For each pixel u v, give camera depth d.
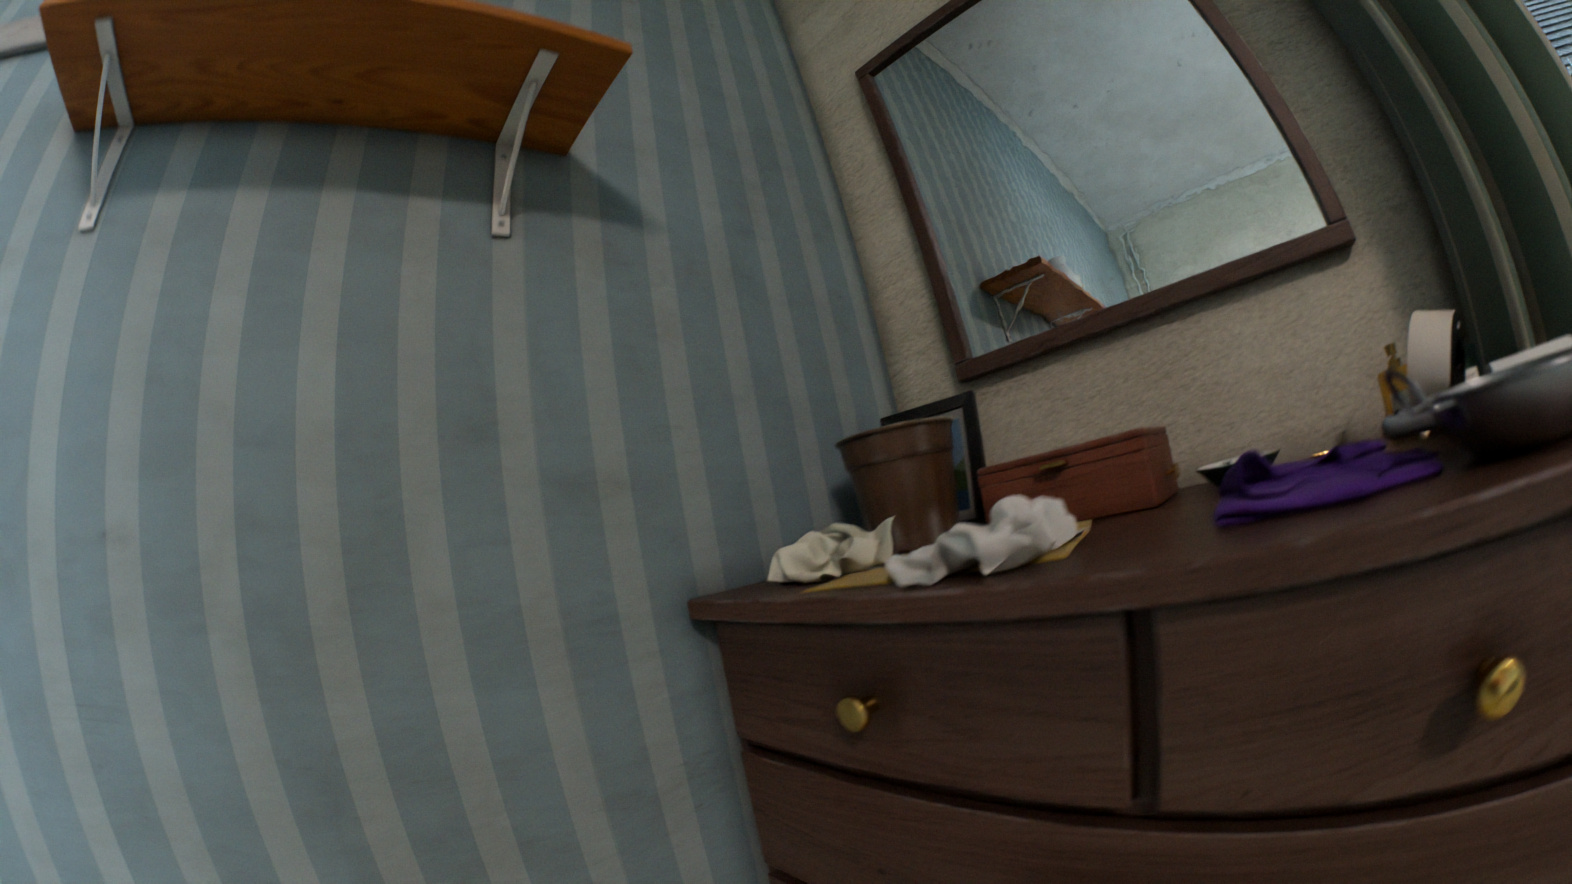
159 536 0.280
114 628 0.228
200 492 0.315
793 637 0.479
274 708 0.318
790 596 0.477
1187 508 0.393
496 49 0.431
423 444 0.470
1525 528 0.068
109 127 0.231
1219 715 0.207
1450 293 0.259
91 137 0.215
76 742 0.163
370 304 0.455
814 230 0.949
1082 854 0.260
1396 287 0.326
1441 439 0.207
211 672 0.287
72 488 0.218
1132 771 0.250
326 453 0.405
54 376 0.209
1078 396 0.712
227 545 0.325
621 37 0.760
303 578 0.368
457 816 0.395
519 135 0.517
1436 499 0.118
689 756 0.567
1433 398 0.148
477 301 0.533
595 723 0.512
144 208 0.281
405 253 0.486
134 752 0.207
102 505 0.241
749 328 0.783
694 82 0.847
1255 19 0.379
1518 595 0.068
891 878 0.387
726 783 0.586
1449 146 0.164
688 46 0.865
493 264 0.553
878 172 0.963
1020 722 0.308
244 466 0.349
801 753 0.476
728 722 0.611
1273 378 0.484
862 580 0.479
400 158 0.492
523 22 0.408
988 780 0.323
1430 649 0.111
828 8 1.007
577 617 0.532
